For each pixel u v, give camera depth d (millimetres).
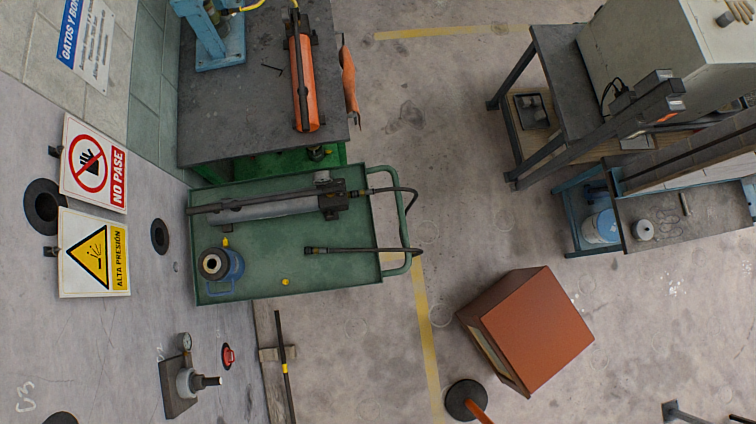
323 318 2086
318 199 1219
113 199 878
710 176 1380
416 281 2132
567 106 1509
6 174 567
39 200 689
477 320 1681
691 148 1178
